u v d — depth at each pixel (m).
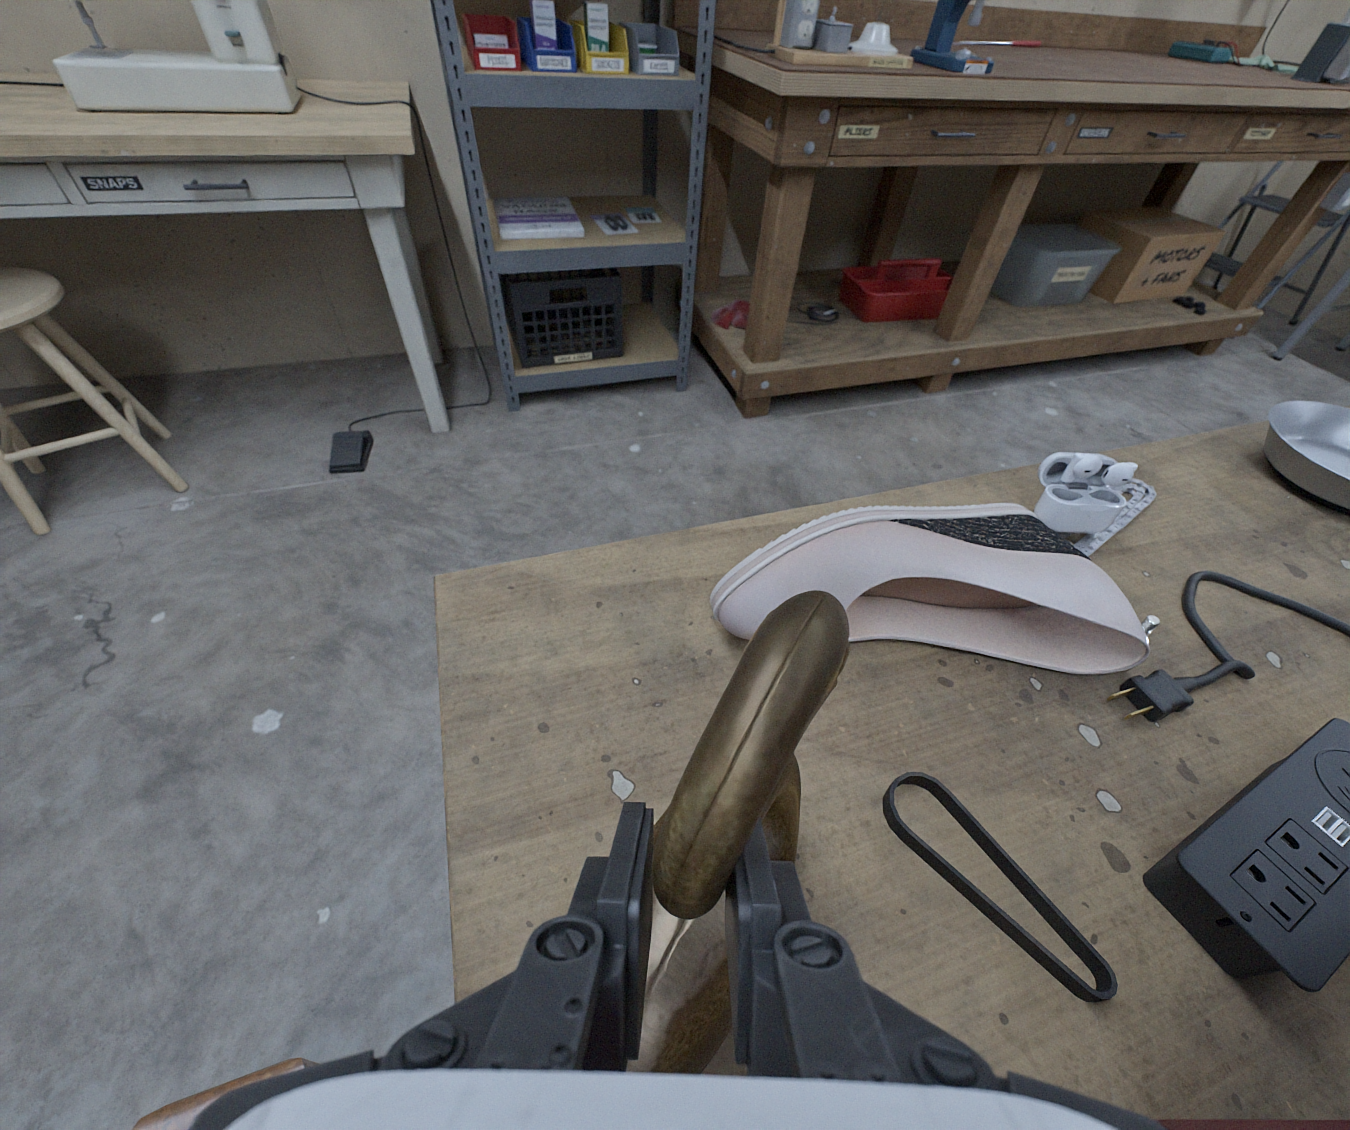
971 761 0.310
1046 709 0.335
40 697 1.091
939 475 1.751
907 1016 0.084
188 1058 0.762
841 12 1.729
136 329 1.755
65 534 1.372
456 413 1.816
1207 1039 0.234
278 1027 0.789
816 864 0.270
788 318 1.984
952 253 2.478
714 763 0.099
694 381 2.043
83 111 1.127
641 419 1.858
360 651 1.203
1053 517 0.418
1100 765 0.313
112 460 1.563
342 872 0.922
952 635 0.362
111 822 0.951
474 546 1.429
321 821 0.972
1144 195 2.579
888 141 1.375
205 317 1.789
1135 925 0.261
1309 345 2.599
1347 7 2.249
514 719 0.310
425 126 1.631
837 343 1.877
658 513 1.554
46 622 1.204
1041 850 0.281
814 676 0.106
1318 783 0.271
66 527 1.388
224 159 1.134
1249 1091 0.224
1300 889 0.238
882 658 0.353
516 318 1.676
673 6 1.605
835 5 1.712
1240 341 2.581
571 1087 0.059
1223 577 0.413
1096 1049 0.229
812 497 1.641
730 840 0.098
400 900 0.901
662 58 1.359
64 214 1.118
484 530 1.469
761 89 1.346
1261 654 0.374
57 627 1.197
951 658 0.356
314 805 0.989
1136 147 1.597
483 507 1.527
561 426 1.803
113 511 1.436
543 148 1.754
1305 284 2.755
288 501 1.497
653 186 1.908
